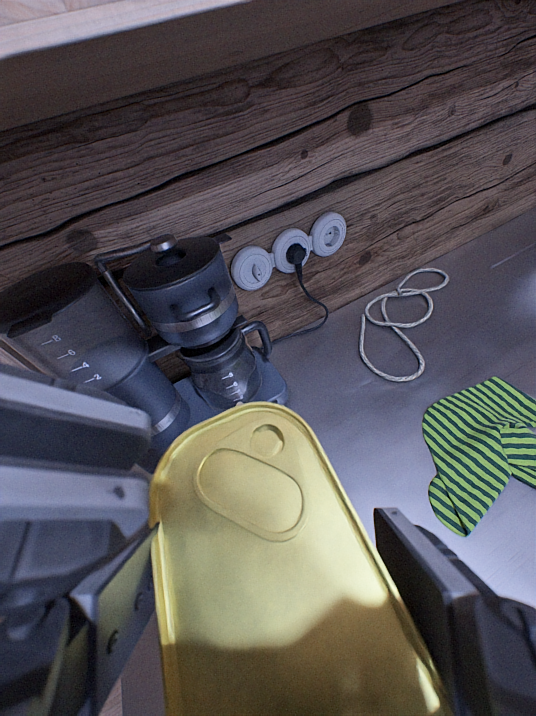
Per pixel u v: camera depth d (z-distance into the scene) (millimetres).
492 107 559
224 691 58
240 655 61
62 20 94
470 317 592
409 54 429
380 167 528
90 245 386
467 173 635
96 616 52
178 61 196
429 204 639
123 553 66
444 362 526
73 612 52
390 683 54
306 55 371
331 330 658
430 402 474
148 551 72
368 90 429
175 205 402
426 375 514
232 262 492
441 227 709
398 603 58
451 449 409
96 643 52
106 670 54
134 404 392
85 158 330
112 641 55
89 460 56
